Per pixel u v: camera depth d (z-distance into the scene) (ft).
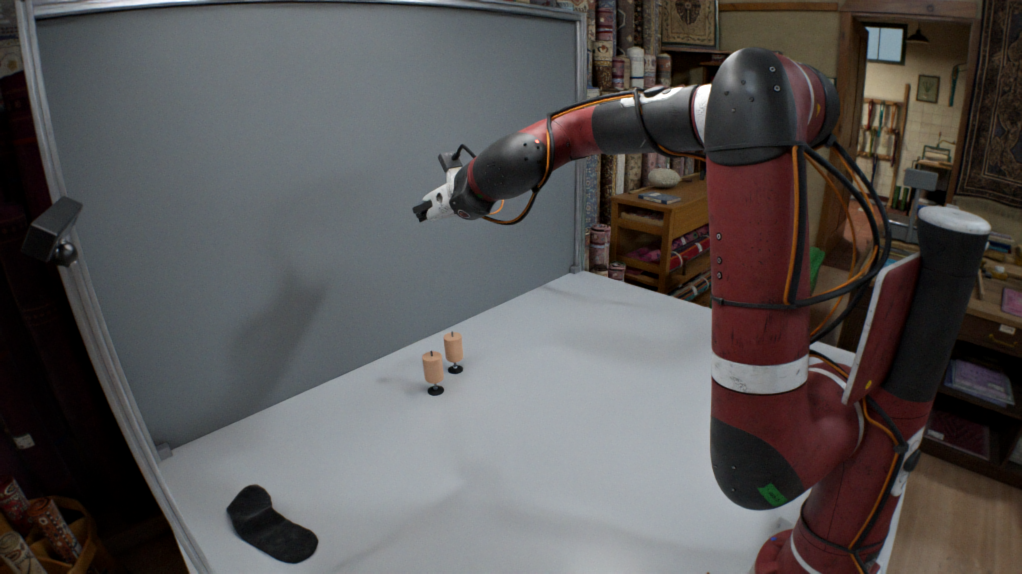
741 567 2.349
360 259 4.208
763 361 1.463
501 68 4.774
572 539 2.654
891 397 1.601
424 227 4.623
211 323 3.375
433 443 3.490
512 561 2.528
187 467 3.144
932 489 5.554
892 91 19.775
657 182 9.850
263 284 3.617
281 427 3.635
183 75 2.794
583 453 3.343
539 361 4.504
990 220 9.925
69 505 4.267
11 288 4.165
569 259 6.423
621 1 10.716
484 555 2.571
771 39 13.010
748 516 2.679
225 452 3.328
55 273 4.502
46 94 2.213
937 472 5.824
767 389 1.477
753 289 1.442
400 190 4.323
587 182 9.311
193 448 3.343
